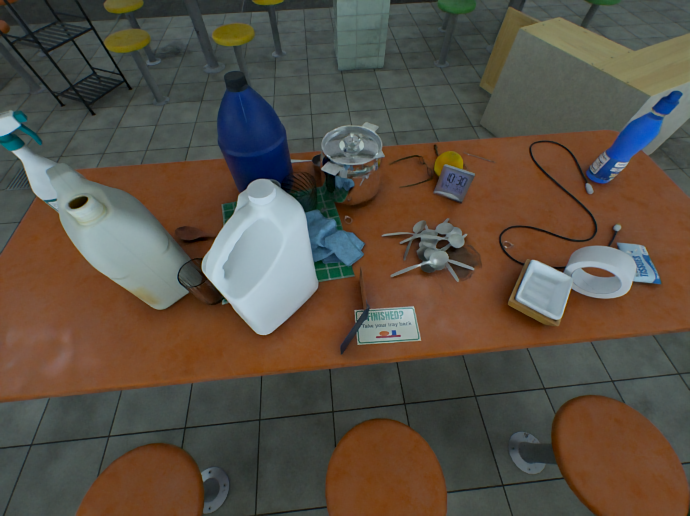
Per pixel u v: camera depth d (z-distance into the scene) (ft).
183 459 2.439
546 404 3.929
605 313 2.023
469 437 3.743
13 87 8.415
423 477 2.355
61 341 1.974
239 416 3.906
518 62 5.791
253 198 1.318
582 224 2.433
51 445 3.762
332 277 2.197
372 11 7.507
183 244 2.383
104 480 2.371
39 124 7.448
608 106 4.770
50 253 2.355
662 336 4.387
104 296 2.146
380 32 7.915
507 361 4.229
